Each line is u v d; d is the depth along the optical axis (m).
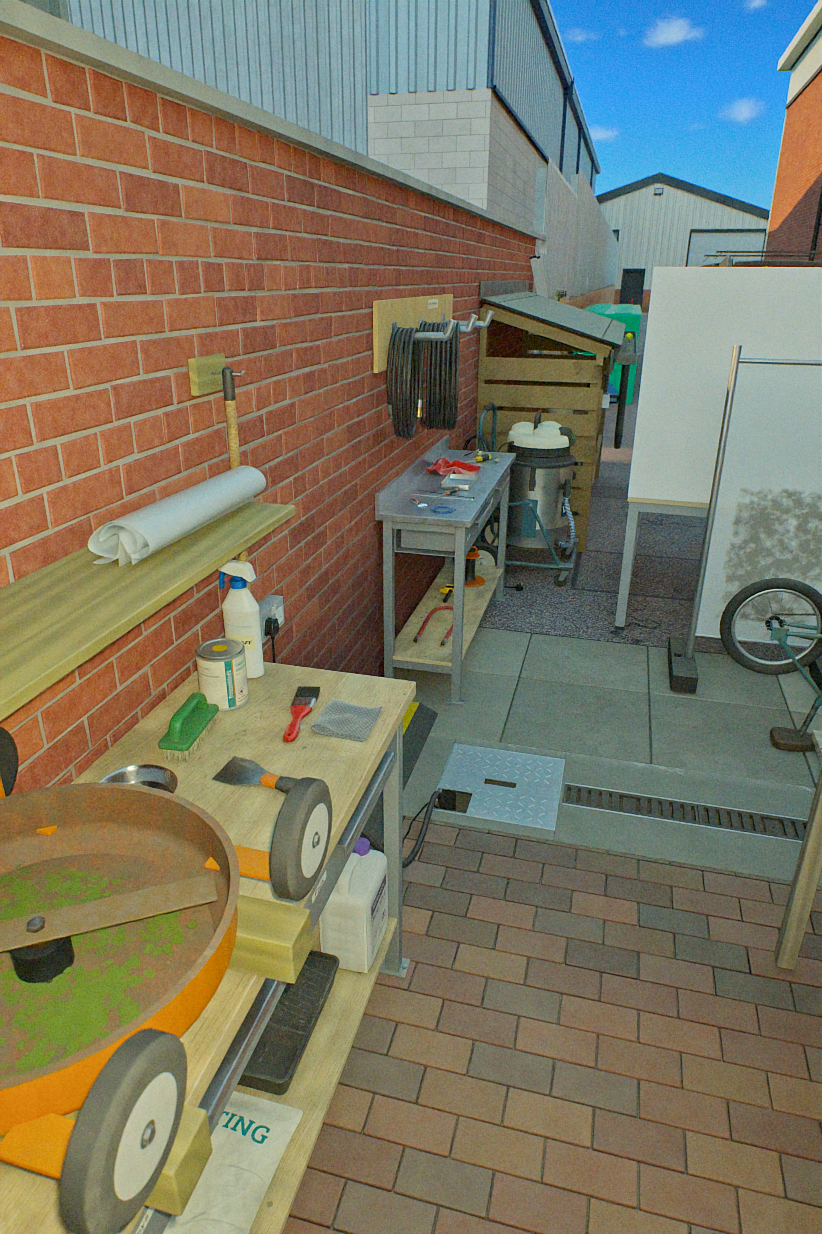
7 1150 0.748
